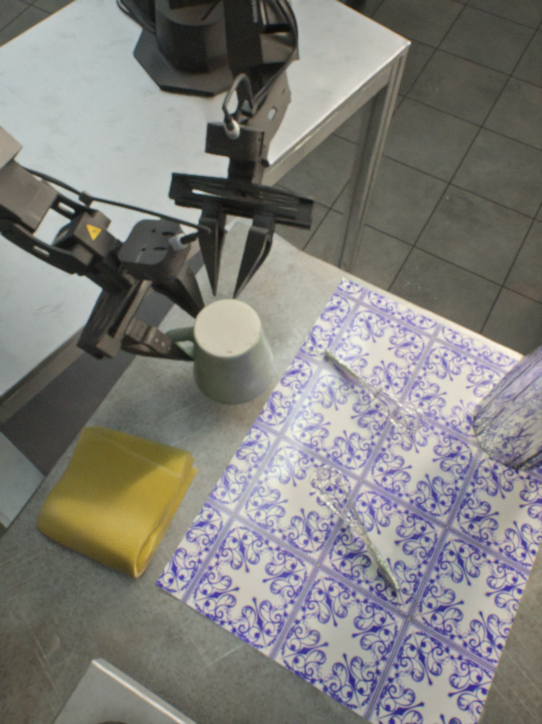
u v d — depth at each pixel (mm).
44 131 840
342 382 690
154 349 551
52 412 1311
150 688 554
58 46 916
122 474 618
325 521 621
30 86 878
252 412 674
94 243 499
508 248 1827
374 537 615
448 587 595
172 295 607
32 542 609
